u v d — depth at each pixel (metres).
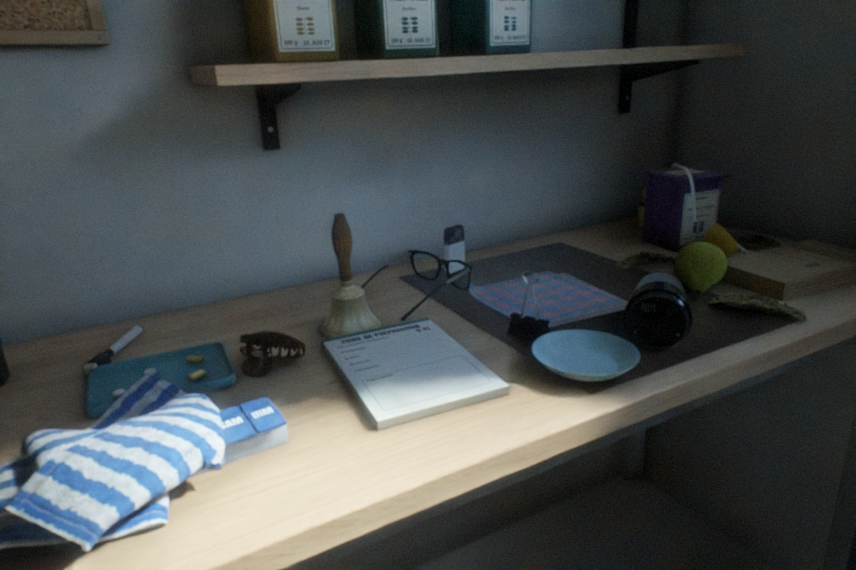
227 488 0.536
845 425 1.162
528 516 1.437
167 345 0.817
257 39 0.796
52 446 0.505
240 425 0.577
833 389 1.167
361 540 0.563
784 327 0.798
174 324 0.883
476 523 1.400
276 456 0.576
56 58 0.788
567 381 0.687
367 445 0.587
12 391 0.717
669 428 1.540
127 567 0.458
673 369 0.704
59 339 0.850
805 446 1.239
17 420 0.657
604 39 1.194
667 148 1.361
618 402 0.642
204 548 0.471
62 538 0.474
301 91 0.943
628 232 1.240
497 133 1.136
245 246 0.968
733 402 1.362
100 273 0.879
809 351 0.786
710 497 1.472
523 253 1.131
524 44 0.938
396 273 1.057
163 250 0.911
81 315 0.883
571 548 1.341
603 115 1.246
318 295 0.971
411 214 1.095
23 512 0.454
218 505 0.516
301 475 0.548
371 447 0.583
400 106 1.028
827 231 1.119
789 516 1.302
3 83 0.770
